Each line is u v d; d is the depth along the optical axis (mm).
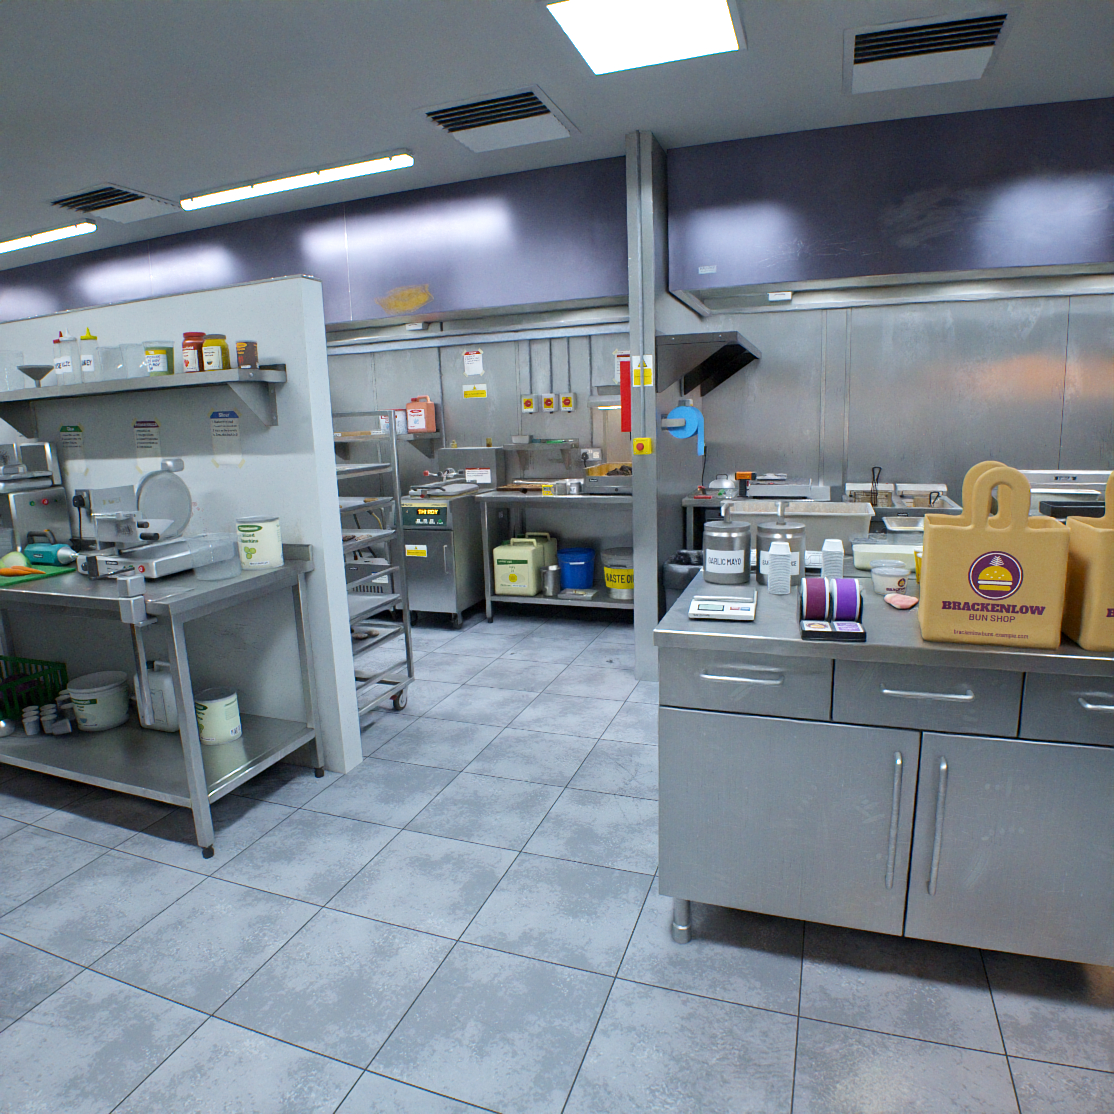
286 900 2180
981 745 1574
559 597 4956
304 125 3175
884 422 4613
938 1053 1548
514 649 4544
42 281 5326
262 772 3015
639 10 2270
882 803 1673
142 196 3969
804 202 3488
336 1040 1658
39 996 1780
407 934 2022
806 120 3308
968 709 1570
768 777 1757
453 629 5021
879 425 4626
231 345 2790
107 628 3337
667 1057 1588
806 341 4683
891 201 3358
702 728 1791
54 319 3101
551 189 3898
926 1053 1551
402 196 4199
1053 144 3086
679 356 3583
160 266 4904
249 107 2949
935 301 4333
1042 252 3184
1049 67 2725
